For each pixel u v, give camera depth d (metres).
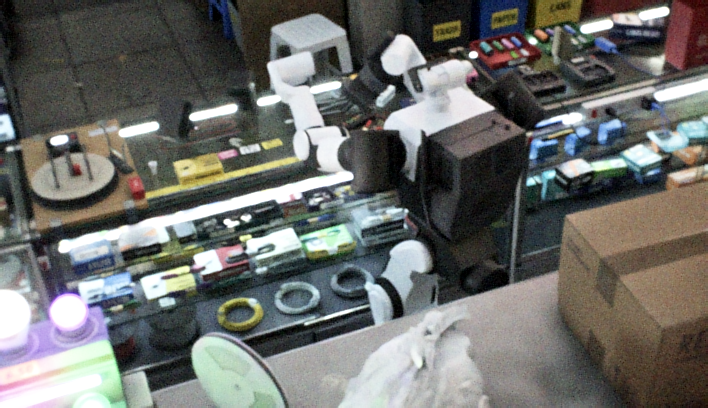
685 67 3.147
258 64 4.989
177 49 5.500
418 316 1.608
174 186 2.729
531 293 1.643
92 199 2.651
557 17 4.914
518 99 2.402
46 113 4.968
